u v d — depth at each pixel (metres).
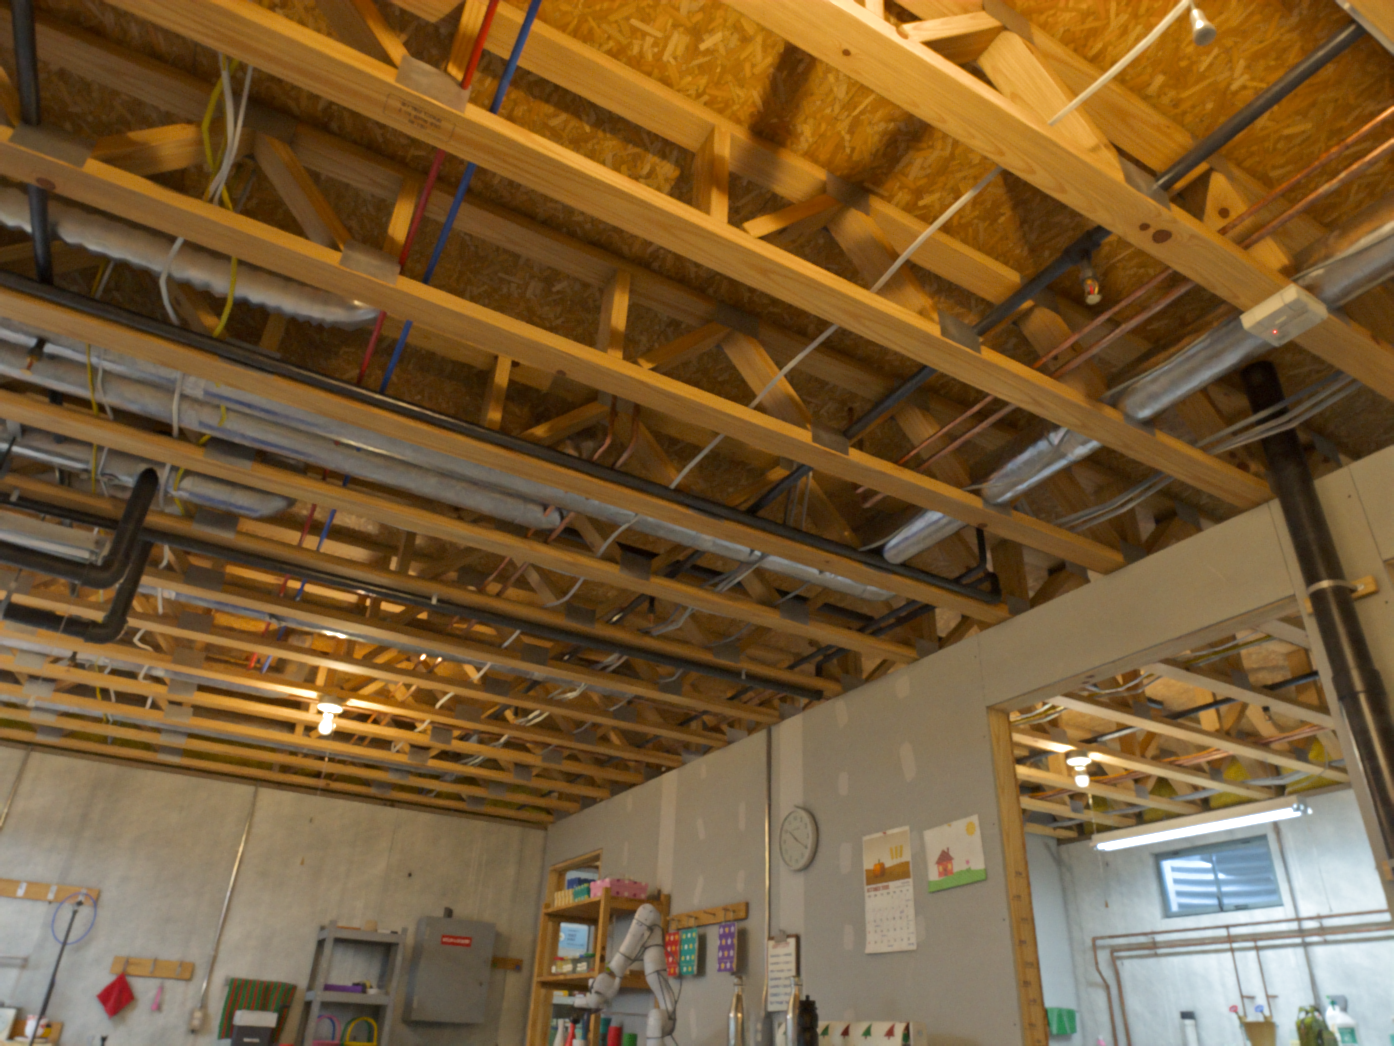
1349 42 1.461
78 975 5.094
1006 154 1.611
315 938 5.745
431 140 1.633
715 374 2.732
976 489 2.666
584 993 7.701
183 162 1.911
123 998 5.120
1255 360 2.577
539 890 6.553
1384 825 1.985
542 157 1.657
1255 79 1.842
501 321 2.065
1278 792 5.333
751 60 1.858
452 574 3.895
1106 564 2.913
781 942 3.898
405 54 1.578
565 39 1.813
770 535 2.862
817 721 4.153
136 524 2.673
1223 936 5.337
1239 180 2.011
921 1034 2.864
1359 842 4.849
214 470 2.636
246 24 1.453
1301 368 2.597
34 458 2.666
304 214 1.979
